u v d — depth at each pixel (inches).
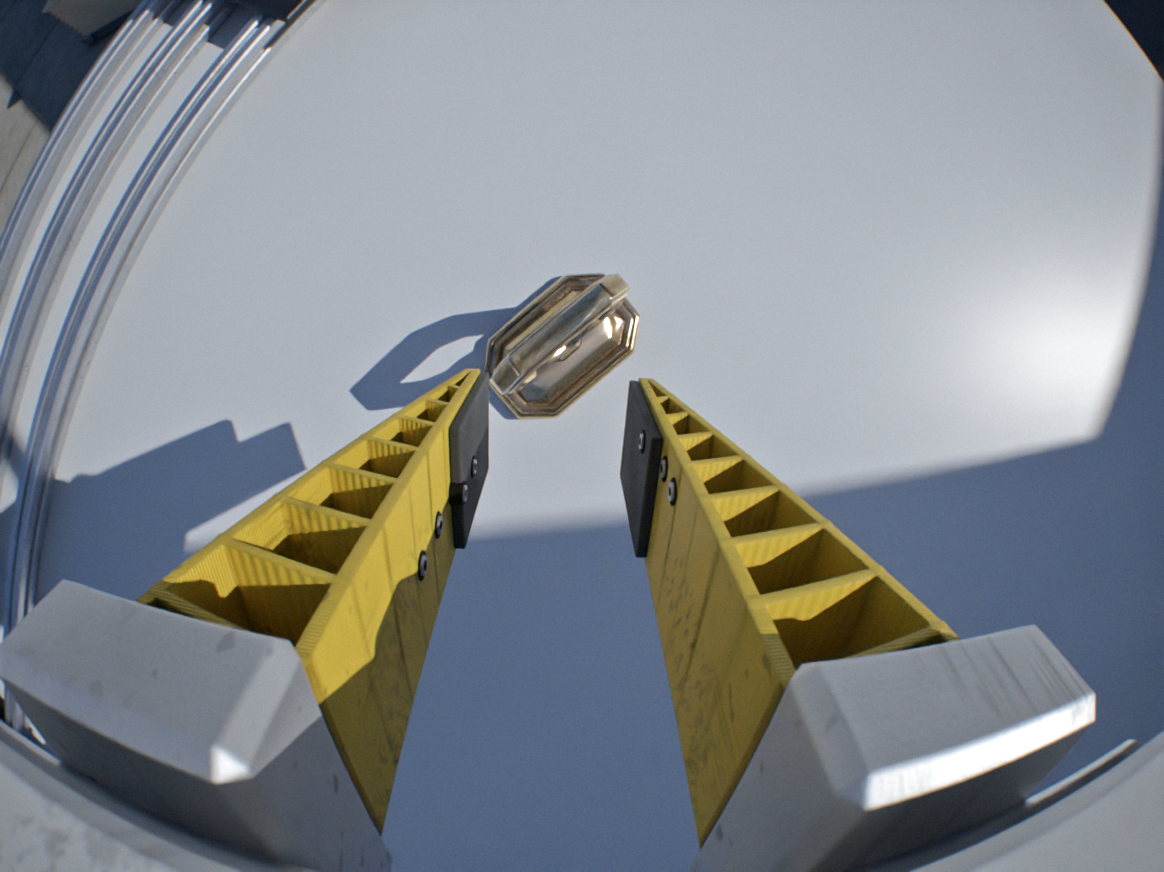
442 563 3.08
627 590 8.97
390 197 8.26
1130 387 9.15
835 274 8.64
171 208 8.02
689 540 2.45
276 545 2.00
